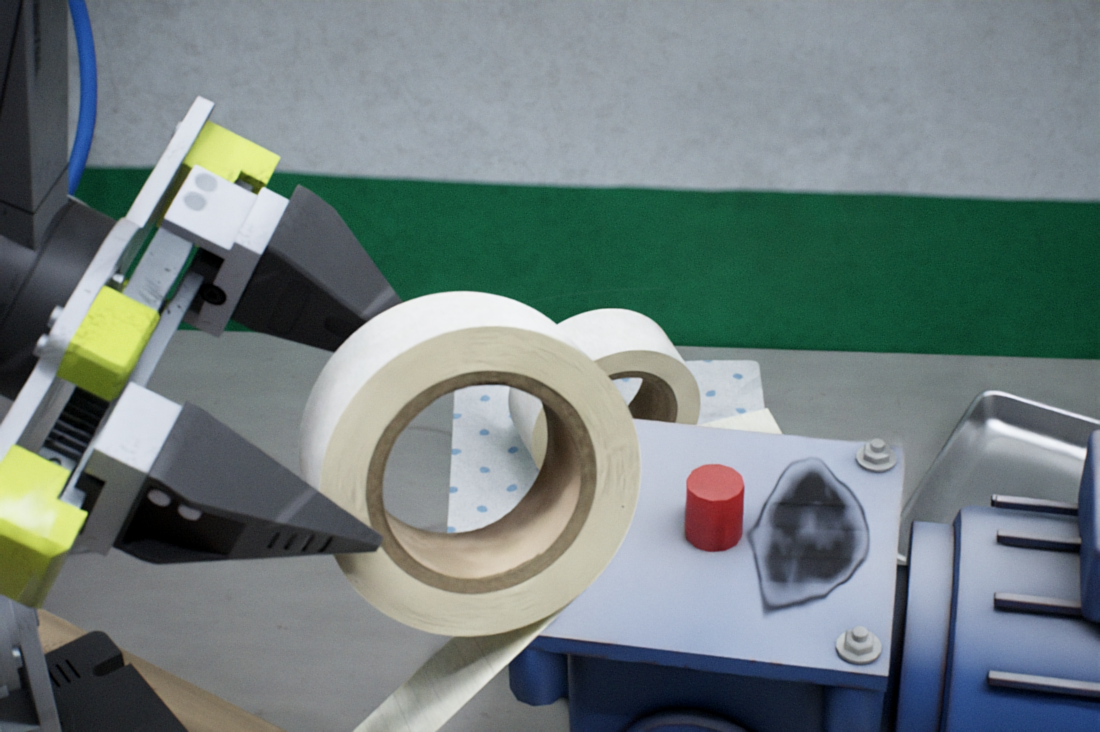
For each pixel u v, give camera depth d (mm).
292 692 898
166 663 914
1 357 513
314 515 510
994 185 1026
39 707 760
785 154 1024
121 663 892
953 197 1032
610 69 1003
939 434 1034
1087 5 963
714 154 1027
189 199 551
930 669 745
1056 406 1051
